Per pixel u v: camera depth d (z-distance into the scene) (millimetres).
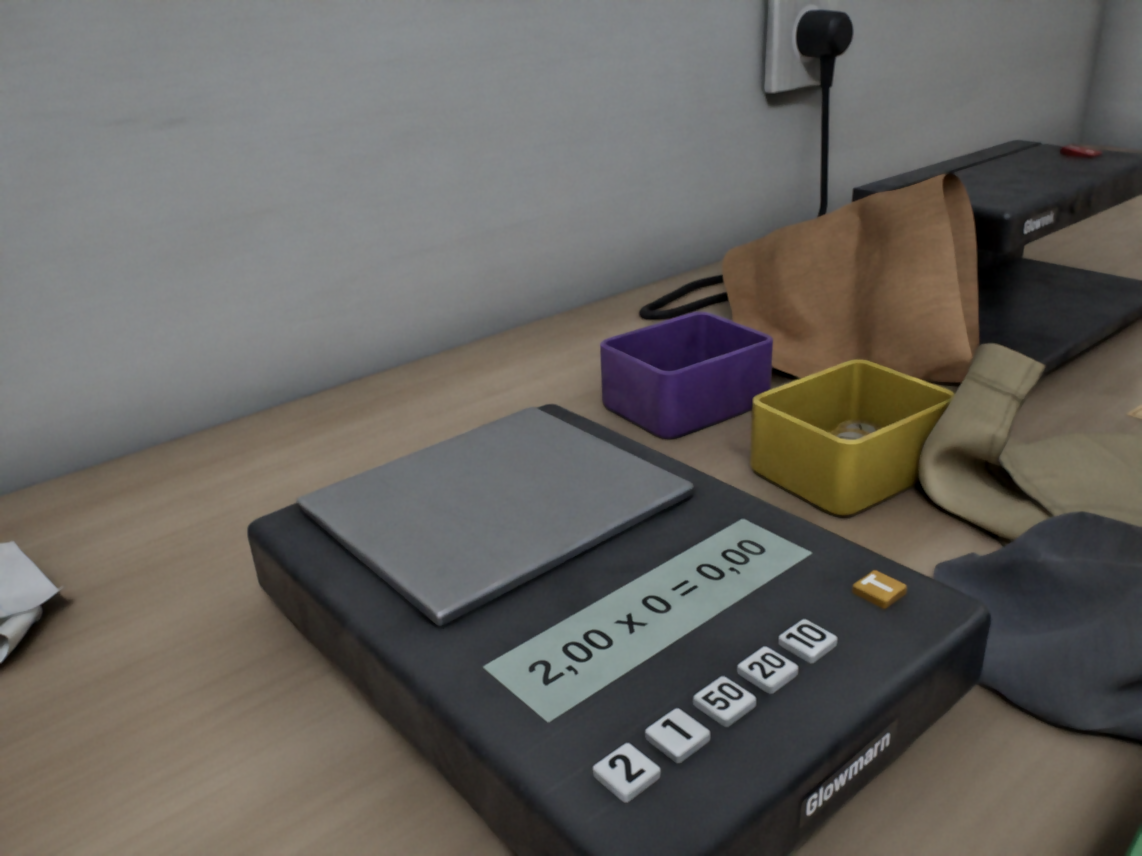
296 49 515
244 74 501
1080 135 1174
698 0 694
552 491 368
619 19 652
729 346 551
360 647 307
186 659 358
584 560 335
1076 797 281
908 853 267
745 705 263
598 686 276
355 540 343
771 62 751
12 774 310
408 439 517
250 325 546
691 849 225
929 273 497
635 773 242
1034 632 342
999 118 1031
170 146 488
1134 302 609
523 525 346
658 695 272
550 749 255
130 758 314
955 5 910
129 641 370
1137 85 1113
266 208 531
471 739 263
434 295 623
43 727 329
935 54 914
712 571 325
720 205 779
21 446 486
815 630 289
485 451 401
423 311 621
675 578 322
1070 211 550
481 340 649
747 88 757
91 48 452
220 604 389
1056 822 274
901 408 472
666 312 667
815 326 583
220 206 514
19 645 371
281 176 531
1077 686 302
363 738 317
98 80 458
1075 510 383
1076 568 338
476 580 317
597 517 349
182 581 405
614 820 233
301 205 544
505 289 660
